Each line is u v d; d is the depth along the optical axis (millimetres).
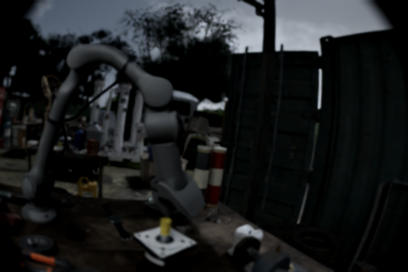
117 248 397
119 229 481
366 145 1350
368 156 1331
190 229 554
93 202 614
